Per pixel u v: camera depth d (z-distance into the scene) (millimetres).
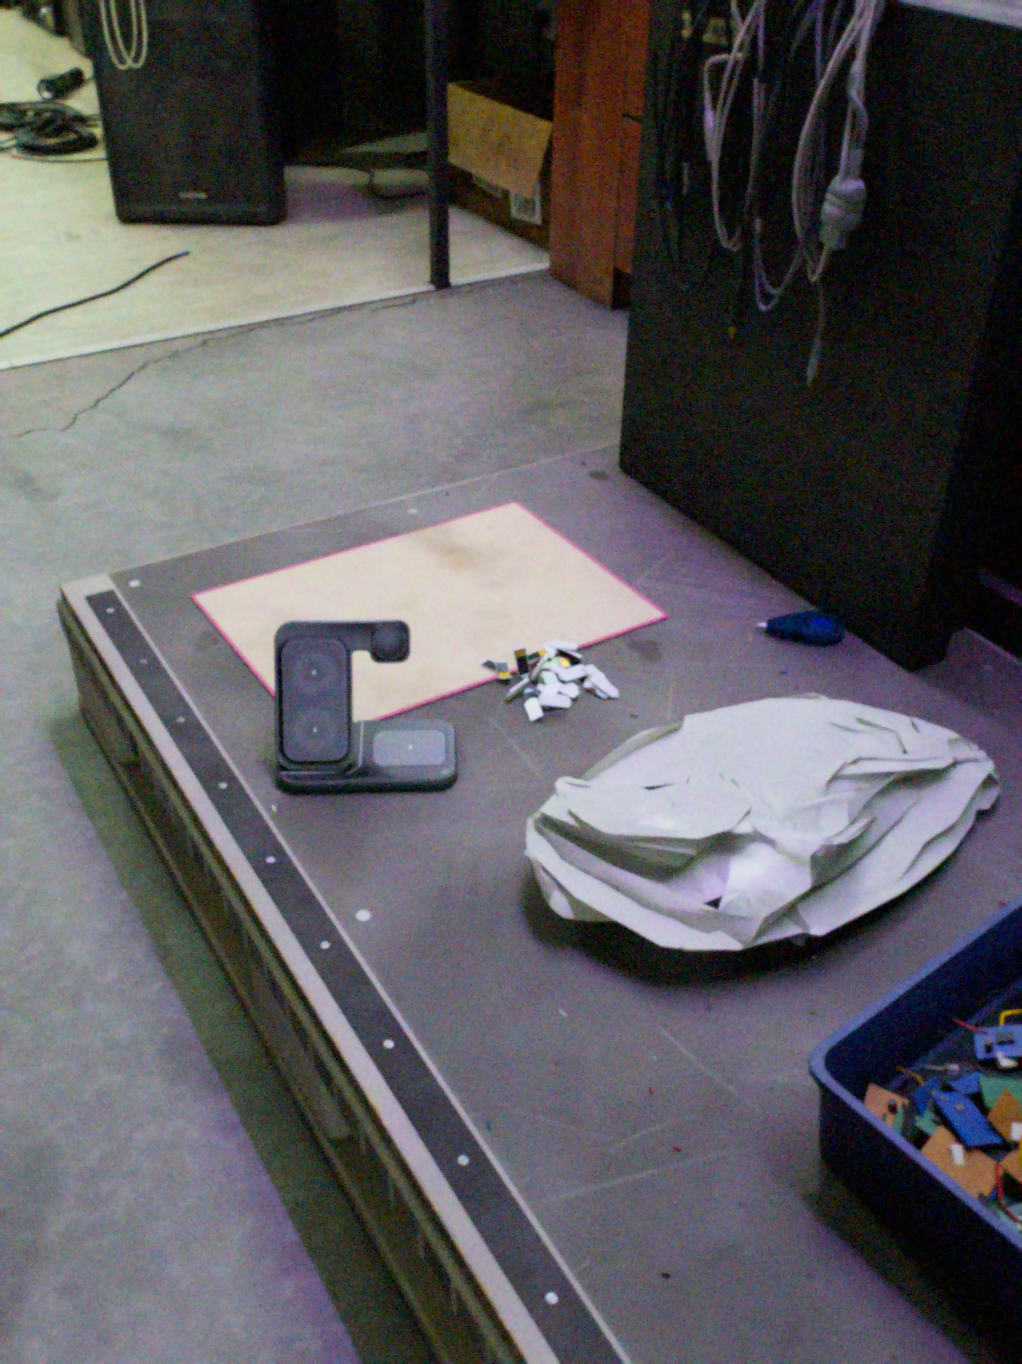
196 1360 906
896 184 1119
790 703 1124
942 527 1190
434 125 2435
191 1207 999
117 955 1200
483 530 1489
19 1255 966
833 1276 782
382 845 1075
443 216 2538
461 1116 868
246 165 2847
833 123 1160
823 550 1336
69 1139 1045
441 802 1119
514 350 2363
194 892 1231
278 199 2888
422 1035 921
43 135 3480
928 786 1088
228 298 2551
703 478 1476
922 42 1054
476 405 2171
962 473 1159
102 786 1388
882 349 1187
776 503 1378
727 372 1385
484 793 1129
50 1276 953
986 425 1141
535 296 2585
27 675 1546
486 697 1240
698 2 1262
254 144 2806
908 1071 899
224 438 2059
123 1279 952
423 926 1004
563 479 1598
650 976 967
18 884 1271
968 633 1340
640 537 1487
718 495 1461
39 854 1304
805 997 954
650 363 1499
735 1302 769
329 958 975
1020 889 1046
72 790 1382
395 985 957
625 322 2481
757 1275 782
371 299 2554
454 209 3034
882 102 1106
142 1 2636
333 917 1010
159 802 1332
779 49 1189
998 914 905
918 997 864
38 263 2696
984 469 1172
